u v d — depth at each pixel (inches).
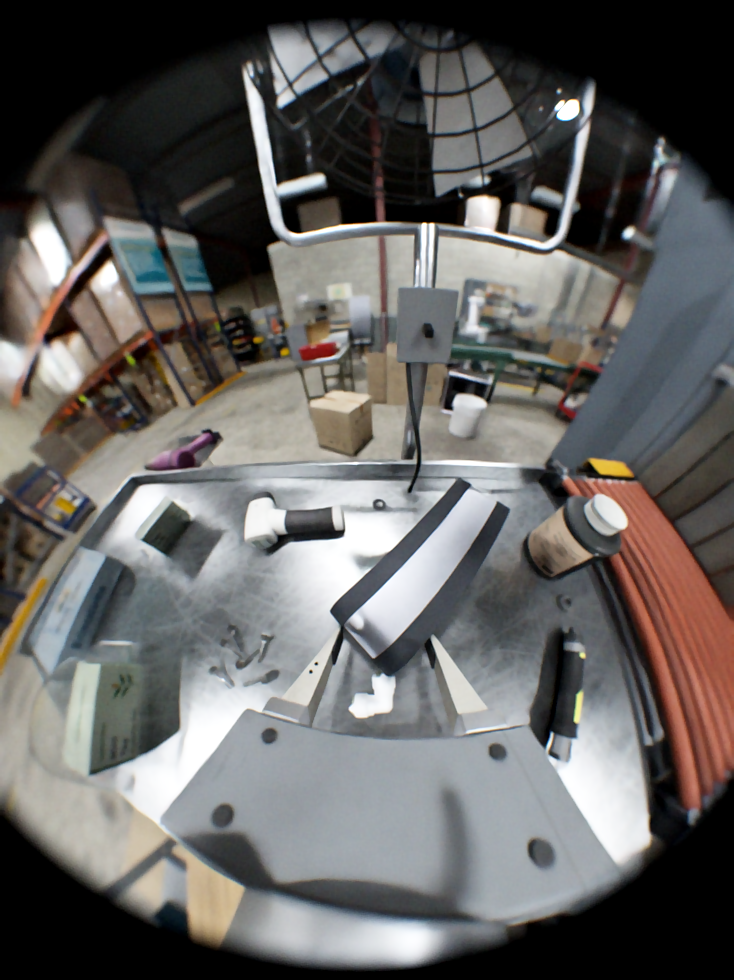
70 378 93.51
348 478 14.24
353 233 4.44
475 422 61.06
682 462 5.42
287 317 169.16
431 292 5.58
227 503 13.70
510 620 6.93
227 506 13.48
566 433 24.88
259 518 10.44
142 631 7.14
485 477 12.97
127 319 71.96
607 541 4.83
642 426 9.07
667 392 5.94
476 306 82.91
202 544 11.32
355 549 10.51
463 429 64.44
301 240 4.62
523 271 99.07
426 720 4.90
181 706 4.93
